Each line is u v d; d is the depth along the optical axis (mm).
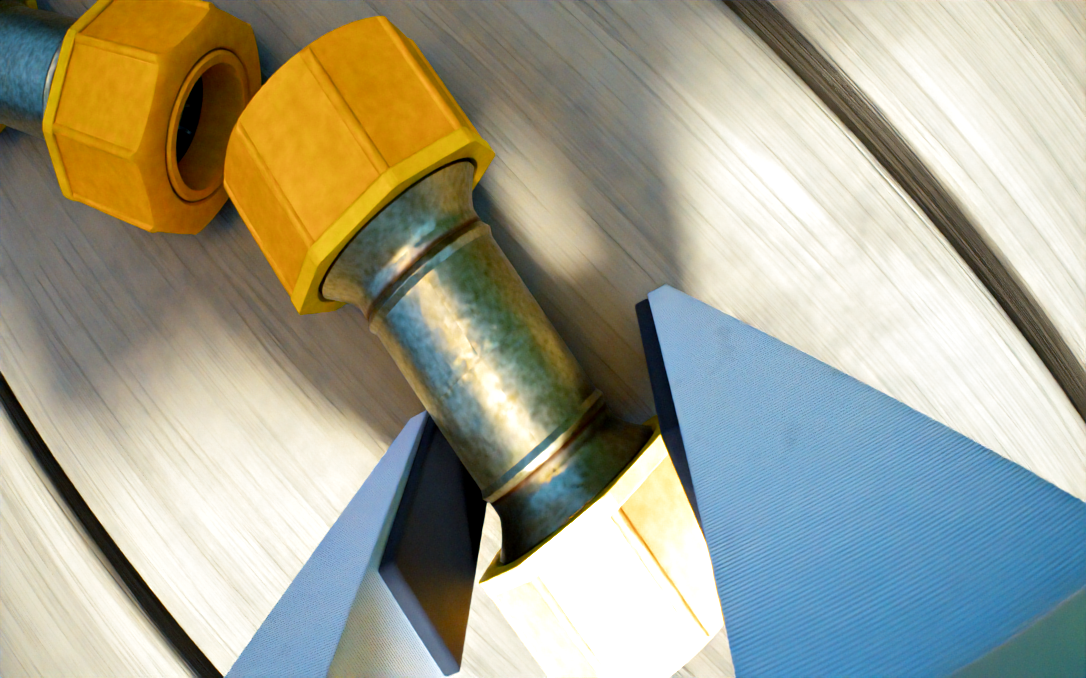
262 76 112
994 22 94
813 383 60
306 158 83
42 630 127
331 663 61
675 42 102
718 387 68
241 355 115
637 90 104
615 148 105
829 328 102
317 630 67
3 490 126
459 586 87
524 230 107
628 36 103
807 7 99
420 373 89
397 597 75
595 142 105
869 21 97
